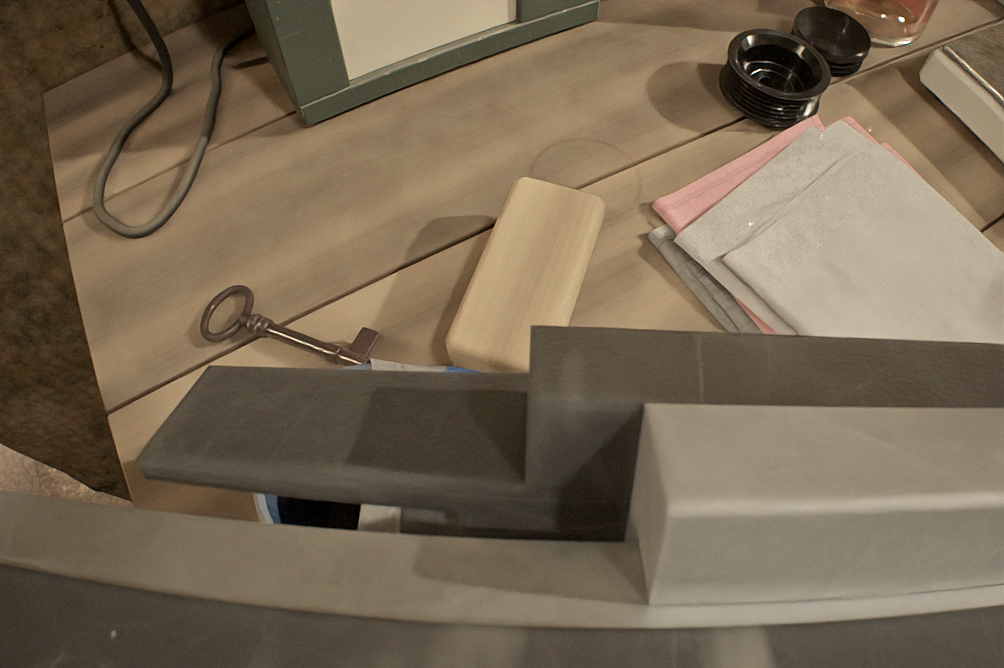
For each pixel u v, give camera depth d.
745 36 0.427
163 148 0.420
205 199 0.400
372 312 0.365
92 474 0.928
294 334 0.345
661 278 0.378
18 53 0.419
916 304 0.359
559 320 0.326
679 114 0.436
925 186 0.408
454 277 0.376
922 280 0.366
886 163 0.412
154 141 0.423
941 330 0.351
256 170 0.410
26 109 0.458
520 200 0.355
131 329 0.358
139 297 0.367
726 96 0.433
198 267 0.377
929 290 0.363
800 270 0.367
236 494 0.318
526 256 0.339
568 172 0.411
